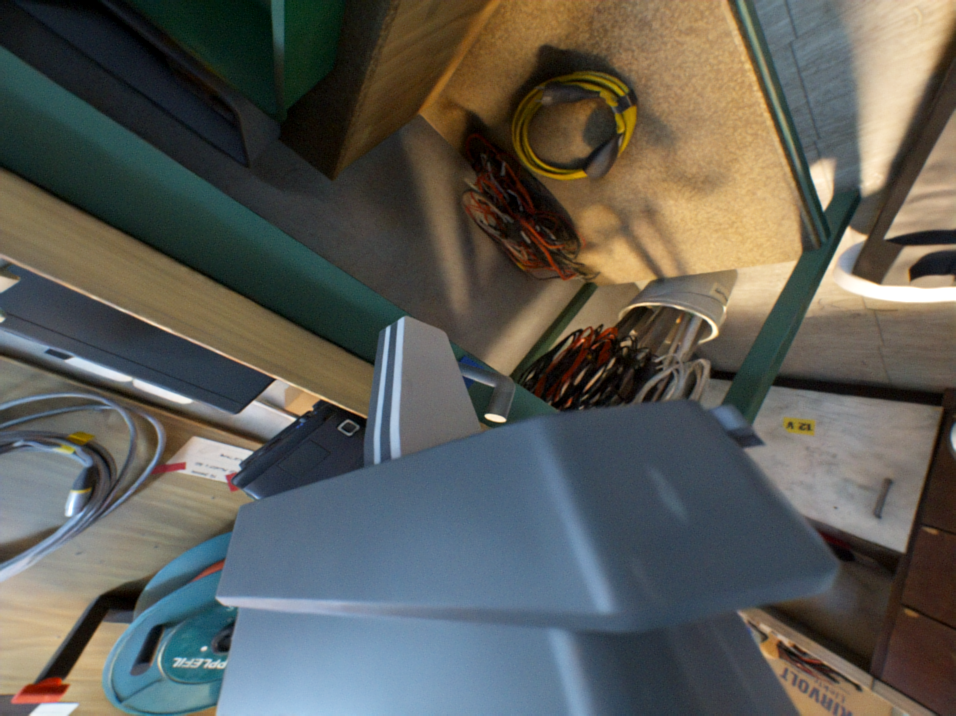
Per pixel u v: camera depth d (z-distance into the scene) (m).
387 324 0.178
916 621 0.640
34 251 0.101
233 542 0.073
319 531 0.055
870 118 0.477
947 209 0.406
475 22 0.420
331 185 0.612
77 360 0.438
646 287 0.885
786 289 0.504
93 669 0.489
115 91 0.465
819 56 0.446
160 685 0.421
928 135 0.361
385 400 0.081
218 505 0.550
